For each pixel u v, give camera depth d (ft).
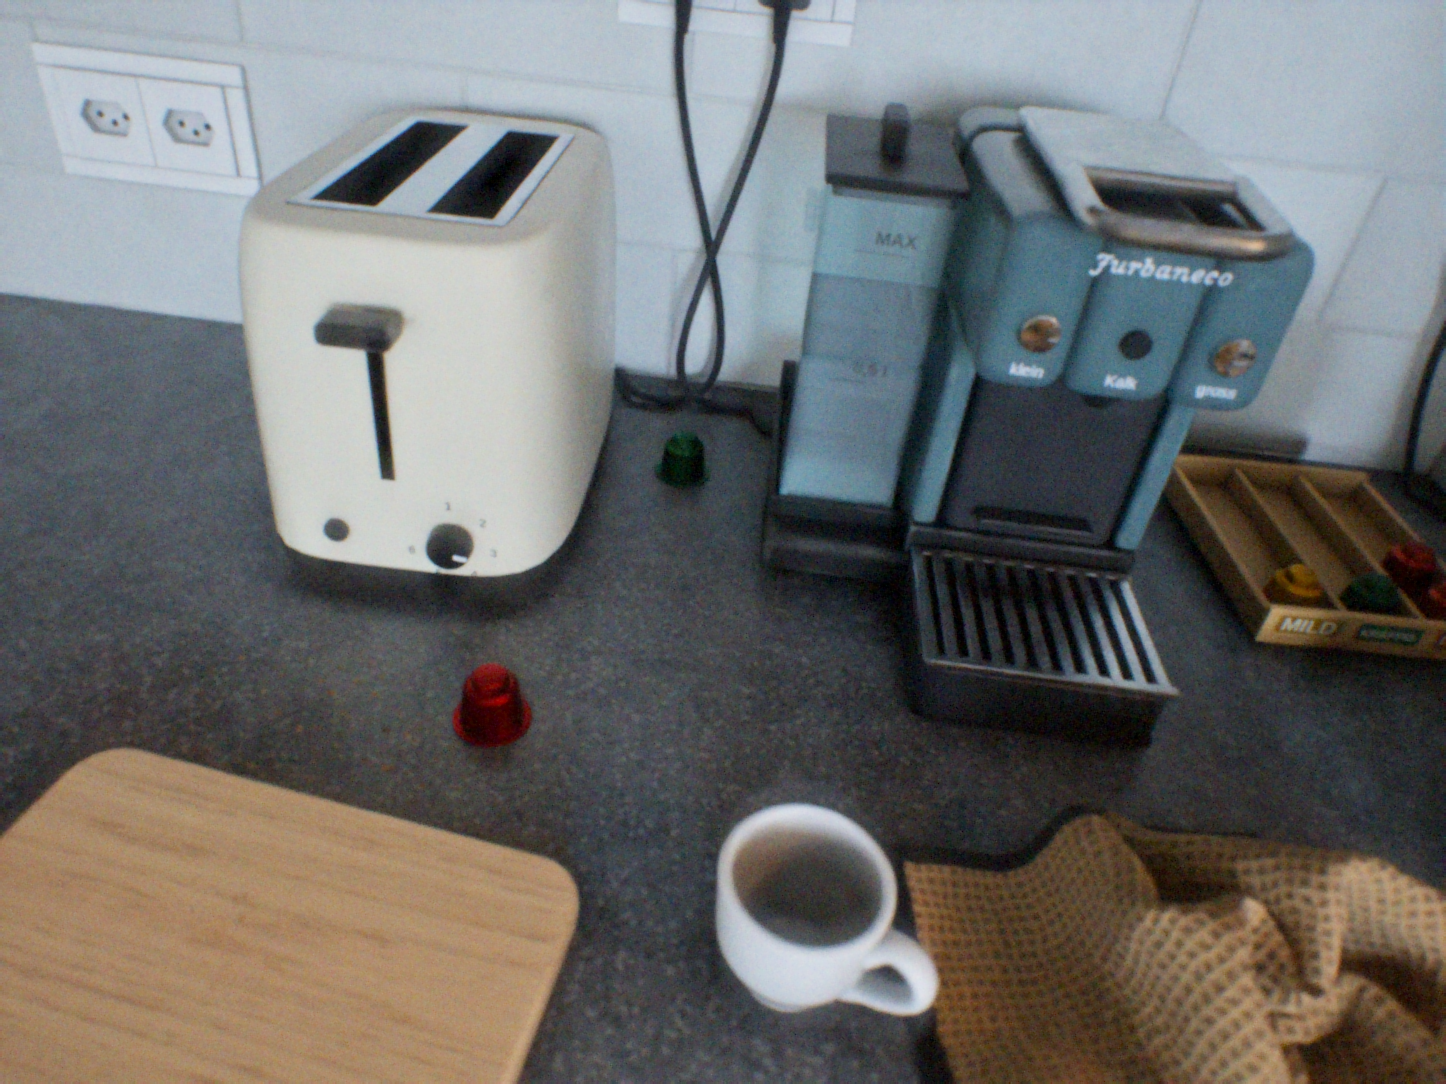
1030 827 1.419
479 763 1.431
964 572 1.698
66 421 2.096
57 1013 1.045
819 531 1.822
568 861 1.307
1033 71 2.015
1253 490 2.125
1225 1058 0.994
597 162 1.835
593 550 1.879
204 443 2.071
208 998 1.072
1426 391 2.242
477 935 1.160
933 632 1.579
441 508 1.622
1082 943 1.204
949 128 2.097
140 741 1.411
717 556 1.897
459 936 1.157
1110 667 1.524
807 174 2.181
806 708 1.579
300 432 1.567
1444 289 2.166
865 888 1.160
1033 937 1.255
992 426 1.622
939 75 2.039
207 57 2.186
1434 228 2.098
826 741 1.524
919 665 1.541
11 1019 1.036
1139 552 2.032
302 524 1.673
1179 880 1.241
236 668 1.545
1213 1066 1.004
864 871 1.158
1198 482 2.234
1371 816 1.491
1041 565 1.735
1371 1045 1.075
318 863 1.221
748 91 2.098
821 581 1.860
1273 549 2.014
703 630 1.715
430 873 1.223
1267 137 2.035
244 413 2.186
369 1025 1.063
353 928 1.154
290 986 1.090
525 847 1.319
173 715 1.456
